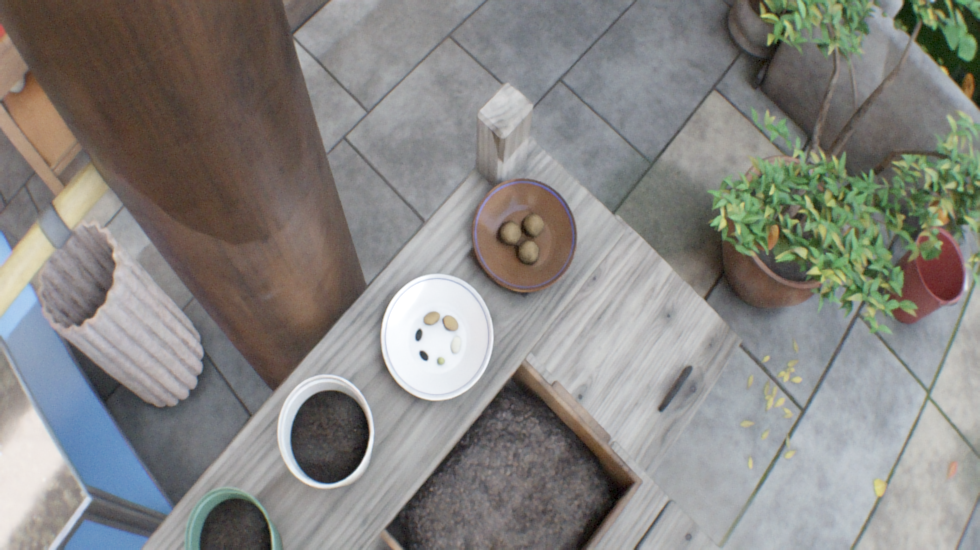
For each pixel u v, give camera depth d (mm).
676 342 1596
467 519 1182
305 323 718
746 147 2485
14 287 436
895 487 2086
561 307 763
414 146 2425
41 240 444
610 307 1617
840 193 1430
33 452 1199
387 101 2481
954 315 2304
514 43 2586
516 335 749
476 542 1169
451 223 788
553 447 1232
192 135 419
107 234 1578
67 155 2176
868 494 2079
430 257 774
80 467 1775
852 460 2116
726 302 2284
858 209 1388
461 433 716
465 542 1169
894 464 2116
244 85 429
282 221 565
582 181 2406
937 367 2234
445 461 1221
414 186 2374
